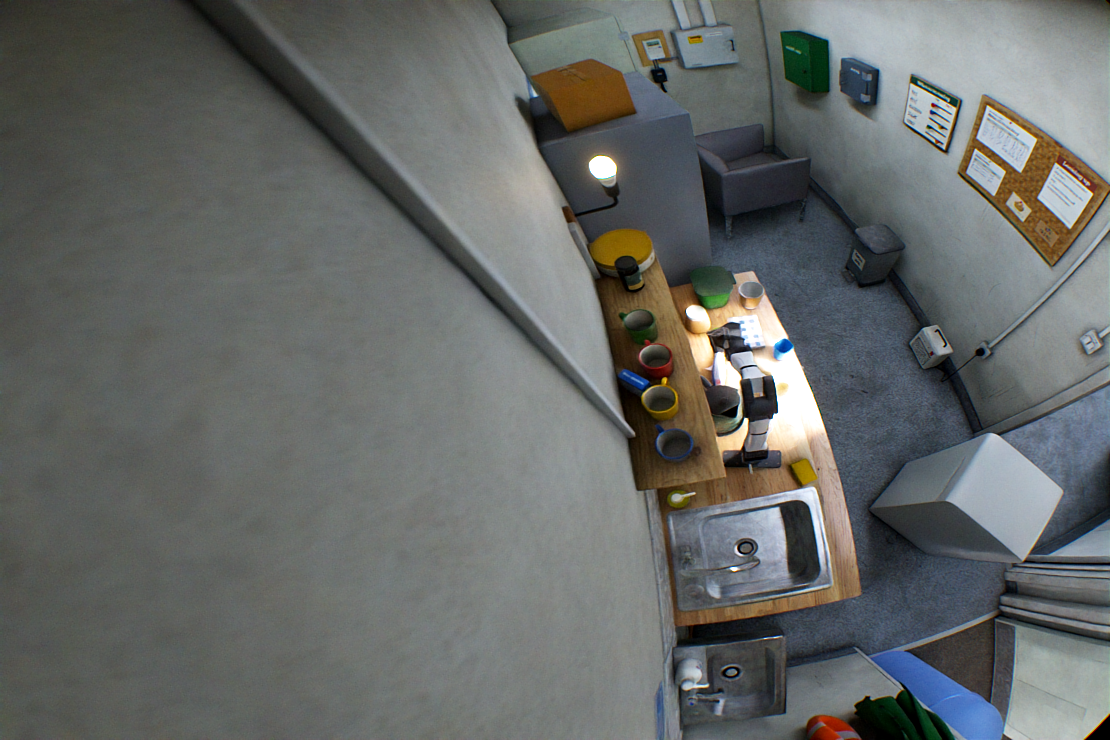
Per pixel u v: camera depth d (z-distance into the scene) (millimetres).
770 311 1453
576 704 265
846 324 2129
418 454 215
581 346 735
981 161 889
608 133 988
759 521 1230
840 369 2021
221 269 123
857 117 1626
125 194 82
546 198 878
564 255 857
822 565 937
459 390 280
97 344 74
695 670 732
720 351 1317
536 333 451
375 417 191
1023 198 753
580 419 578
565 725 229
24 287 51
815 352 2133
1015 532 664
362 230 217
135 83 72
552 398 480
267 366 138
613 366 1073
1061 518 904
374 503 170
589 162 1093
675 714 712
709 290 1434
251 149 139
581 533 436
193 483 94
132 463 77
